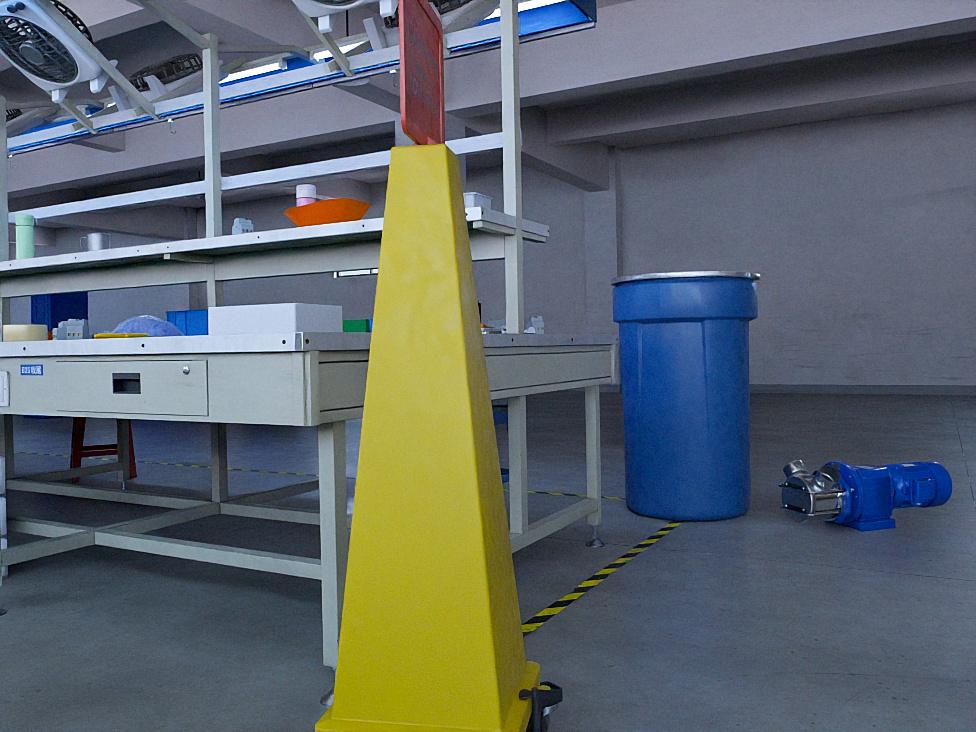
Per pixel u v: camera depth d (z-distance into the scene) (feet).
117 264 10.506
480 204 8.408
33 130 14.874
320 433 5.461
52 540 7.934
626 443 11.400
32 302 35.908
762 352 36.934
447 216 4.226
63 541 8.009
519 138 7.885
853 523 10.201
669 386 10.781
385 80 23.510
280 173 9.394
